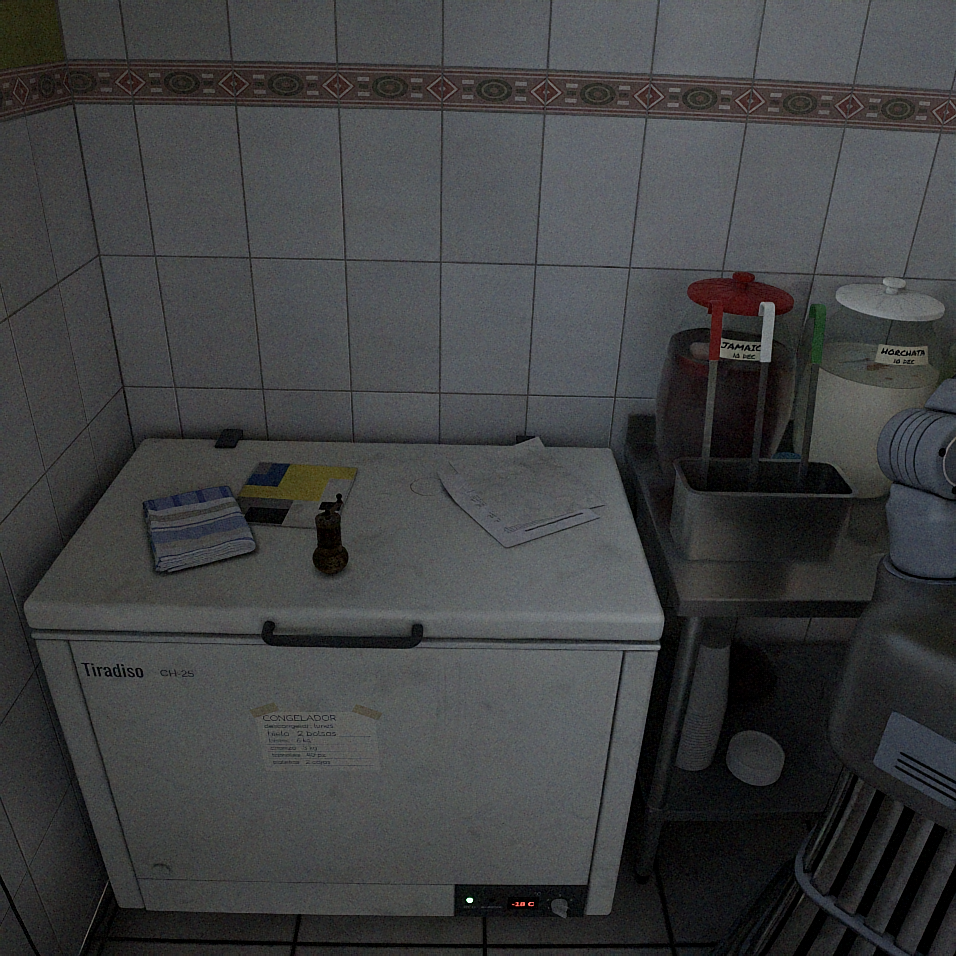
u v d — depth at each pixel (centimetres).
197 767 153.0
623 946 175.4
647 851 182.1
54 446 157.4
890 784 112.8
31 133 145.0
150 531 151.6
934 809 109.2
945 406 112.5
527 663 141.7
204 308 180.8
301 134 163.9
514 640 140.4
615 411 194.2
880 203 171.8
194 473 172.6
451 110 162.4
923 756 107.2
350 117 162.6
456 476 174.7
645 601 140.1
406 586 141.7
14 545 143.4
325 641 132.3
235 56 156.8
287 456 180.3
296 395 191.1
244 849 164.5
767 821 204.3
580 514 163.1
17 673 144.8
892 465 115.0
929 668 104.1
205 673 141.9
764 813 176.5
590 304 181.7
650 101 161.9
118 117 161.6
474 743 150.7
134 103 160.6
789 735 195.4
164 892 171.1
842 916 128.4
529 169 167.9
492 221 172.8
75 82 158.3
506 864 167.6
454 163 167.1
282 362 187.2
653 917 181.4
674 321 183.8
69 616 134.9
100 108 160.7
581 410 194.0
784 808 177.0
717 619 224.5
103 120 161.8
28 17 142.5
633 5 153.7
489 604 138.2
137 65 157.2
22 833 146.5
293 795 156.9
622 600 140.2
